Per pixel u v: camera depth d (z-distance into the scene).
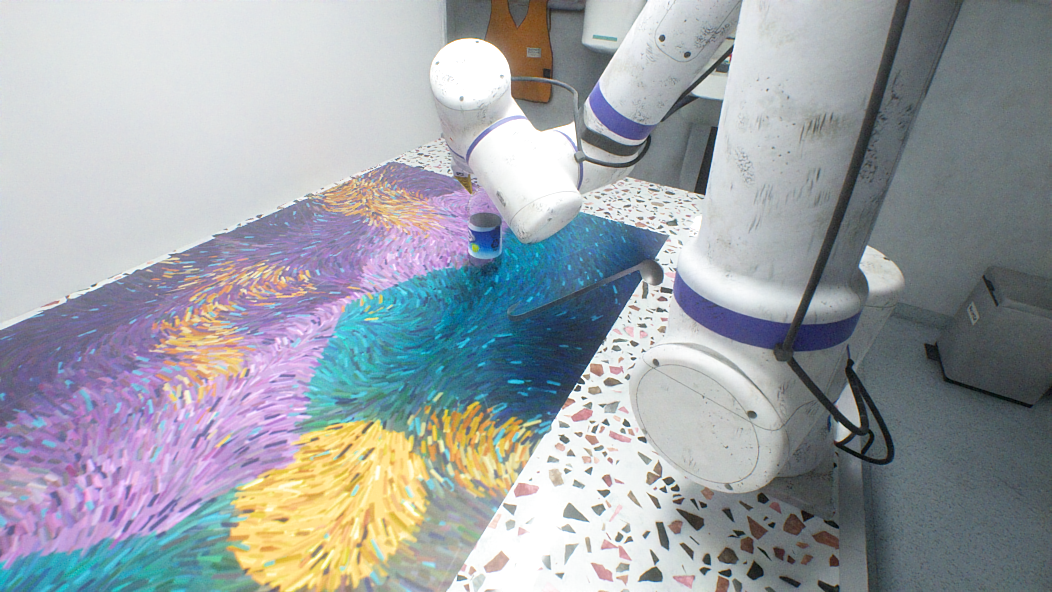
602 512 0.609
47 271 0.874
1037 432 1.852
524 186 0.593
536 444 0.687
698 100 2.026
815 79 0.310
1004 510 1.571
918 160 2.092
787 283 0.379
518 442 0.689
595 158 0.663
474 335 0.875
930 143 2.045
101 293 0.920
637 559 0.564
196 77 0.992
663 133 2.547
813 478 0.645
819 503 0.616
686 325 0.445
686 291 0.436
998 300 1.853
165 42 0.926
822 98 0.313
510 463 0.660
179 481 0.614
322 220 1.204
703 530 0.597
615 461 0.672
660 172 2.655
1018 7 1.744
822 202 0.343
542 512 0.605
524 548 0.568
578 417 0.733
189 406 0.712
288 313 0.899
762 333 0.392
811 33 0.302
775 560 0.571
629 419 0.735
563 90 2.693
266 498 0.601
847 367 0.496
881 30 0.288
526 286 1.011
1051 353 1.825
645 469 0.664
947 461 1.719
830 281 0.378
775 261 0.374
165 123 0.968
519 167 0.596
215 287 0.954
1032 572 1.411
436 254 1.098
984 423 1.876
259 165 1.175
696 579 0.549
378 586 0.525
